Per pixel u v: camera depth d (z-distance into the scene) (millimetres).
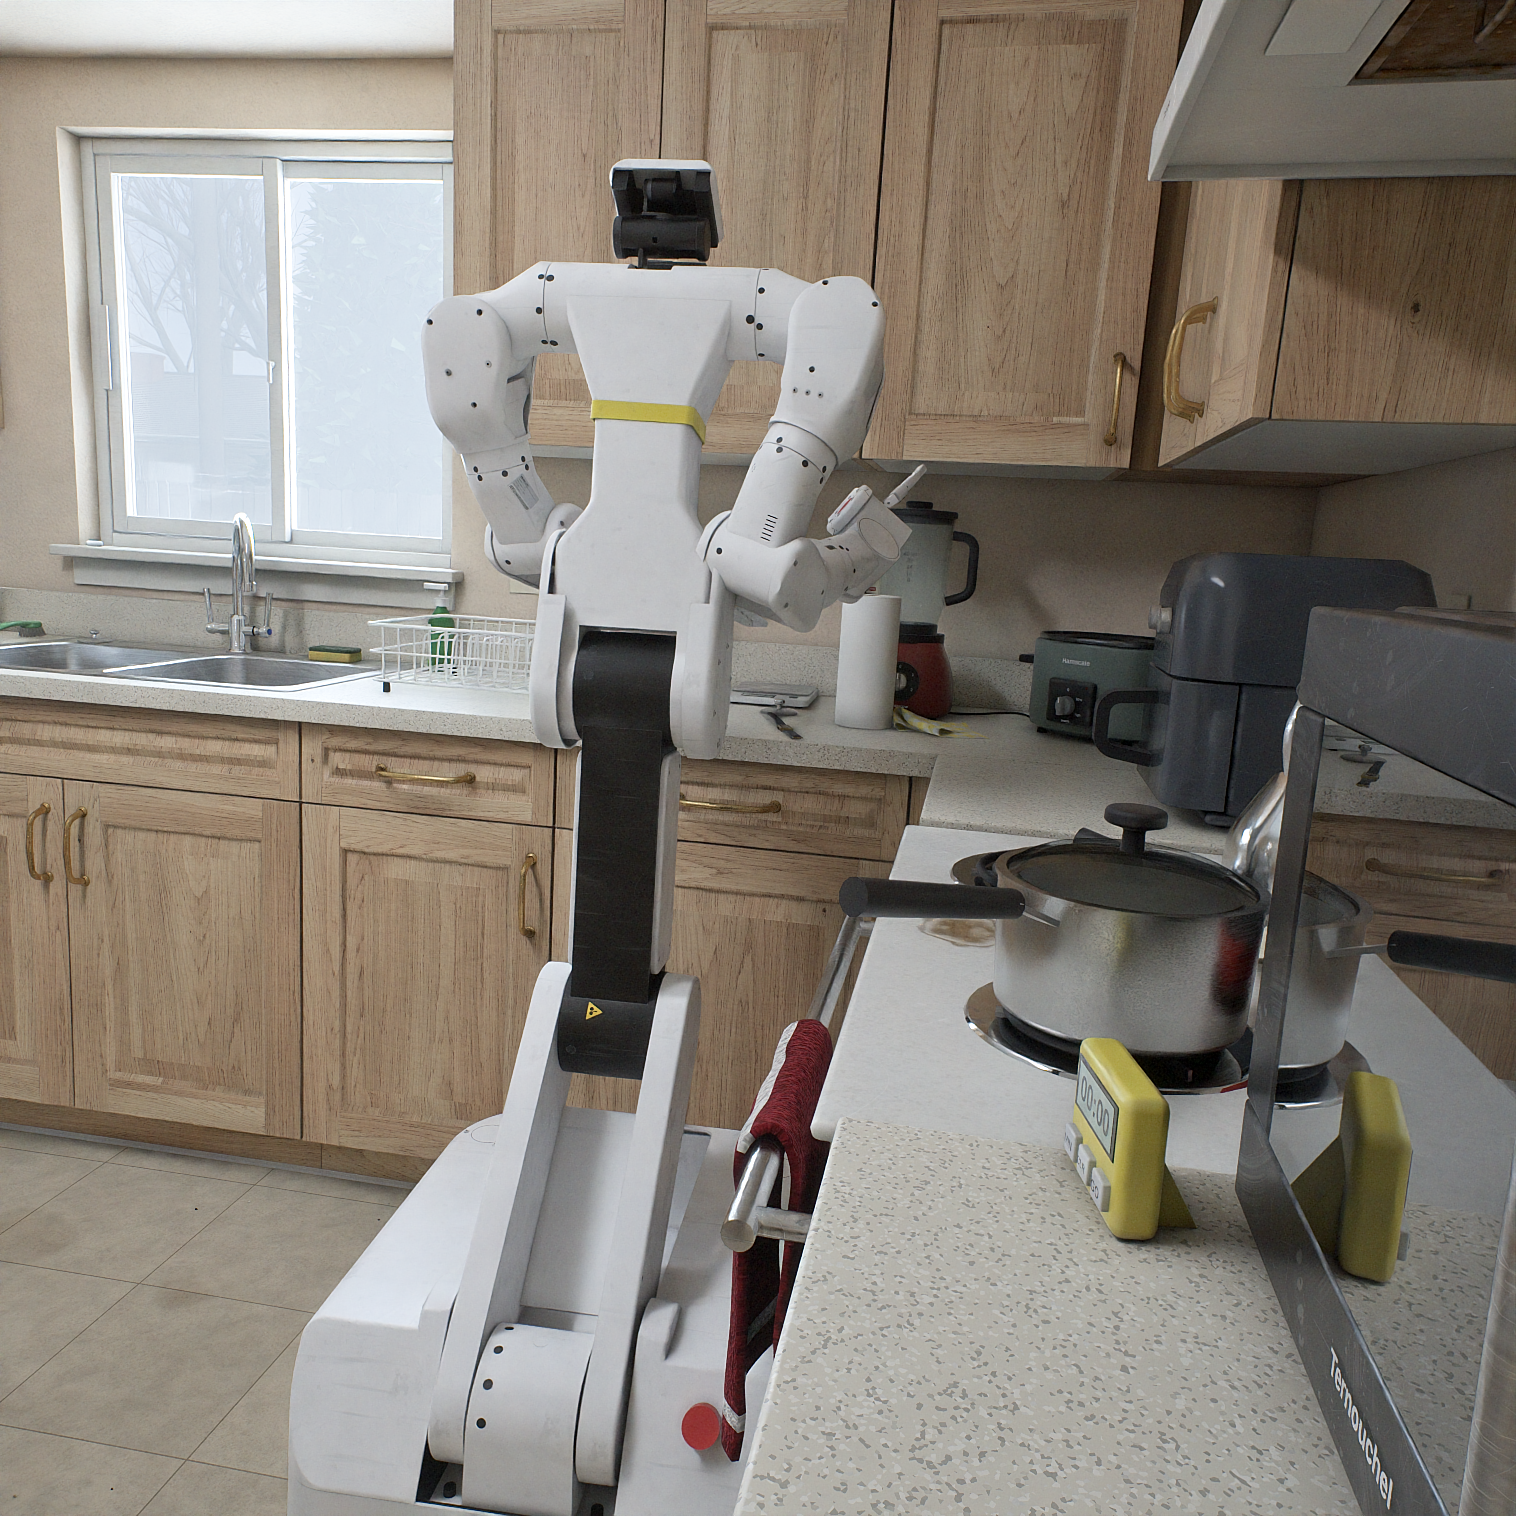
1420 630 392
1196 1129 684
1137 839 794
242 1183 2253
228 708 2075
